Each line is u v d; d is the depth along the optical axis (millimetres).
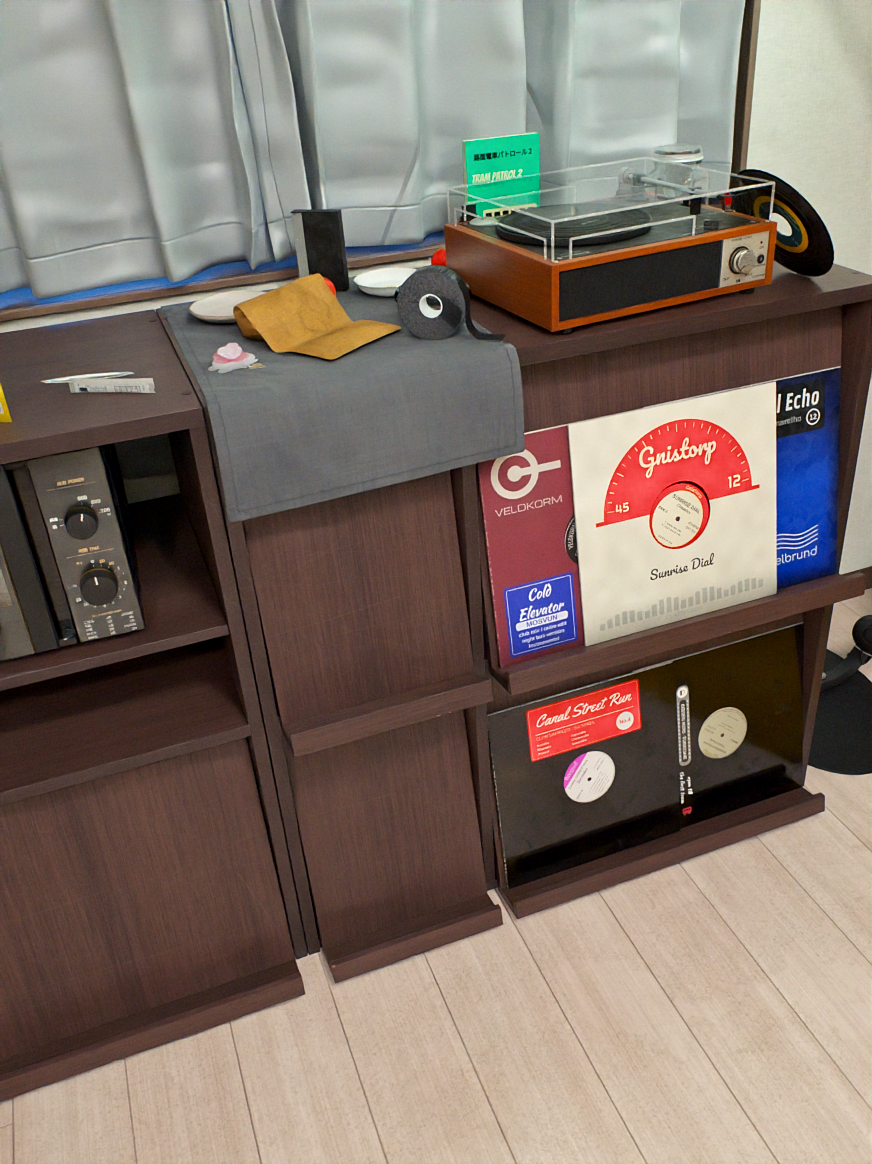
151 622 1247
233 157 1440
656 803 1652
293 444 1124
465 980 1493
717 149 1669
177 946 1442
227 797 1396
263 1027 1447
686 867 1652
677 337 1327
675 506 1393
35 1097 1376
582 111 1590
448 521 1297
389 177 1509
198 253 1476
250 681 1277
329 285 1339
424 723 1466
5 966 1362
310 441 1129
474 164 1444
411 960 1529
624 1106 1316
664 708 1597
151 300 1482
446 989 1482
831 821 1719
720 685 1627
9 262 1437
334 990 1492
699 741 1650
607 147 1614
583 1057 1378
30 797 1301
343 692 1322
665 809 1662
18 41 1276
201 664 1430
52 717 1346
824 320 1396
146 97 1334
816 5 1633
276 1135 1310
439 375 1158
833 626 2207
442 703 1305
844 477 1479
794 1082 1330
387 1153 1282
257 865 1445
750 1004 1432
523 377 1271
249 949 1484
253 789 1406
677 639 1402
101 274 1445
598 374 1305
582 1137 1284
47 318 1443
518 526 1324
